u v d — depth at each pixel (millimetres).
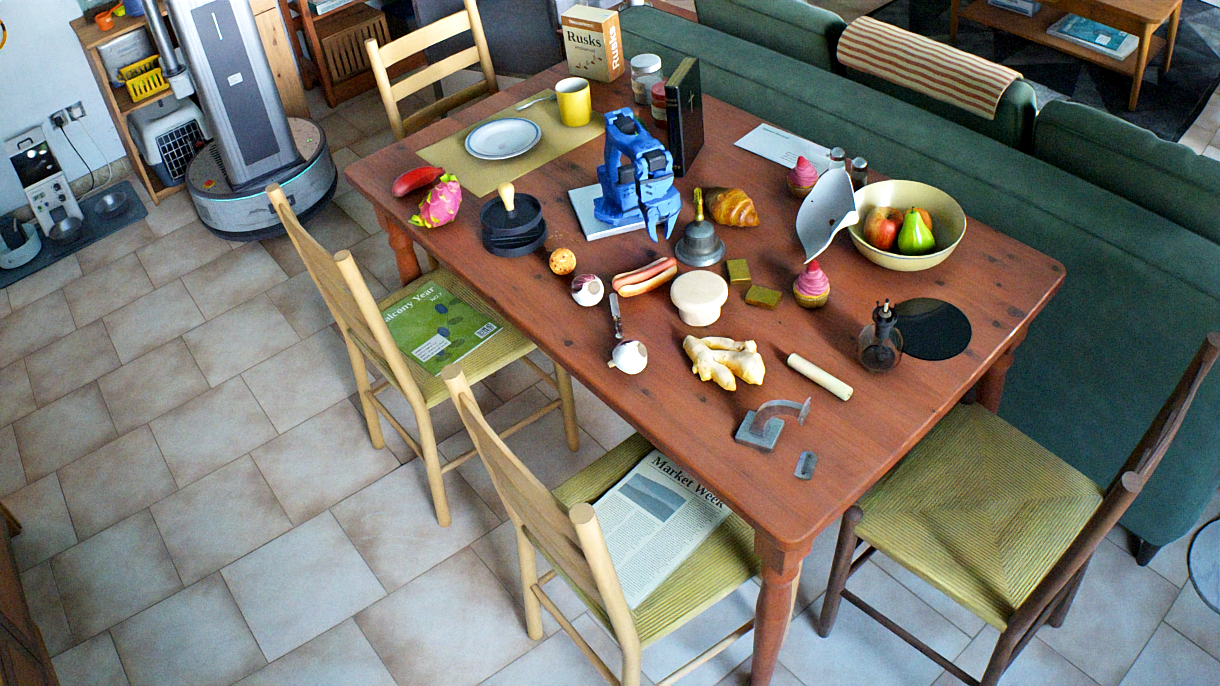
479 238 1830
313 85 4411
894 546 1347
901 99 1897
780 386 1337
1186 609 1382
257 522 2264
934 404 1224
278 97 3139
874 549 1580
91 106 3880
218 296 3133
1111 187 1473
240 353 2852
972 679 1298
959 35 3535
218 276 3235
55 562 2250
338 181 3605
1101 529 928
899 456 1187
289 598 2045
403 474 2309
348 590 2036
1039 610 1084
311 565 2118
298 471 2388
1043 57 3251
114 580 2171
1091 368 1458
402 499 2240
